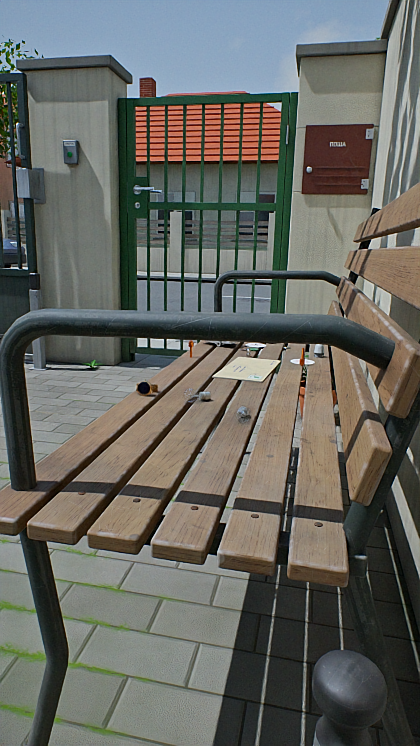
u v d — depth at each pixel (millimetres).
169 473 614
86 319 496
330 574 441
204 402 902
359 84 2398
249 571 457
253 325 462
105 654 880
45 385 2557
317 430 776
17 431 545
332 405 906
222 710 779
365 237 1164
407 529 1117
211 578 1092
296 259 2645
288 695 809
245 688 820
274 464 648
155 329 482
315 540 479
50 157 2797
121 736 734
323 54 2388
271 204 2727
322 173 2515
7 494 552
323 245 2601
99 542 484
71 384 2589
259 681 834
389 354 442
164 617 973
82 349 3029
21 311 2966
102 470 617
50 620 597
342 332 446
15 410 539
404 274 512
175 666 859
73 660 866
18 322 514
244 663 869
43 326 507
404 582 1096
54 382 2618
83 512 519
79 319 498
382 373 457
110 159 2739
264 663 870
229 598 1030
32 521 499
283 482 599
